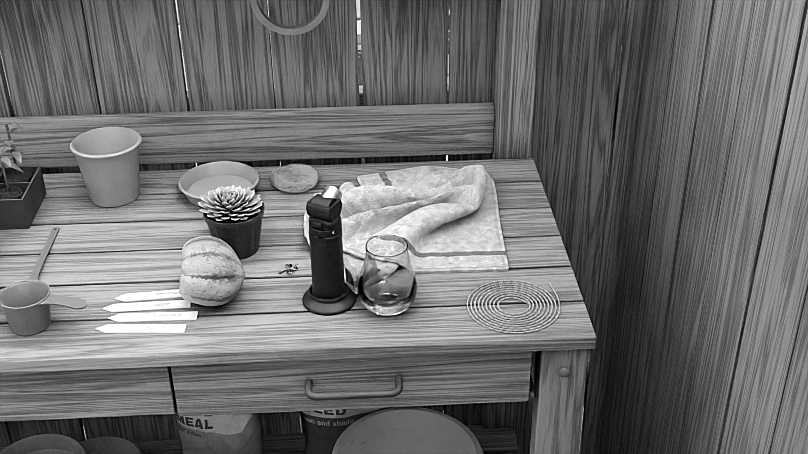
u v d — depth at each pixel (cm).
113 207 165.7
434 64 178.5
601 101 184.1
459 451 178.6
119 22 171.6
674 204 166.2
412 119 176.8
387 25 174.4
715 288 148.5
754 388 135.4
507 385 141.5
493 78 180.5
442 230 158.0
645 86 180.3
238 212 149.4
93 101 178.6
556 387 141.9
